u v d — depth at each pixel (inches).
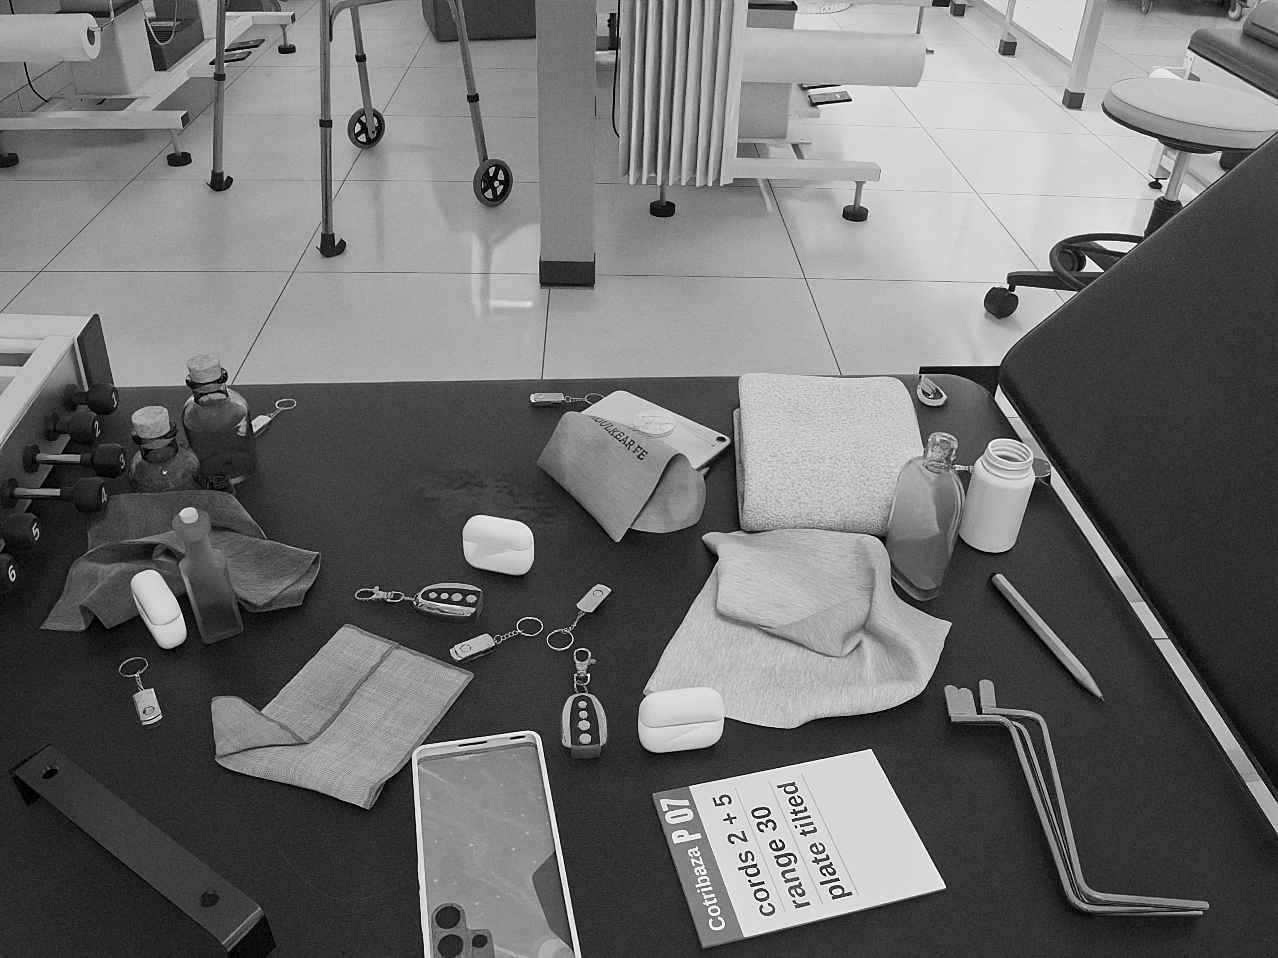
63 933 21.76
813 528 32.97
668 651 28.96
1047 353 40.72
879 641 29.67
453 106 136.96
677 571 32.15
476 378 80.55
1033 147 131.60
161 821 24.23
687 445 37.08
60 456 32.28
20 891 22.49
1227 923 22.80
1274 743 26.40
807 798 25.21
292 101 137.36
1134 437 35.30
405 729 26.77
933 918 22.84
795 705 27.38
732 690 28.10
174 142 115.85
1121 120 78.57
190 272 94.36
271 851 23.73
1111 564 64.80
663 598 31.15
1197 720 27.98
